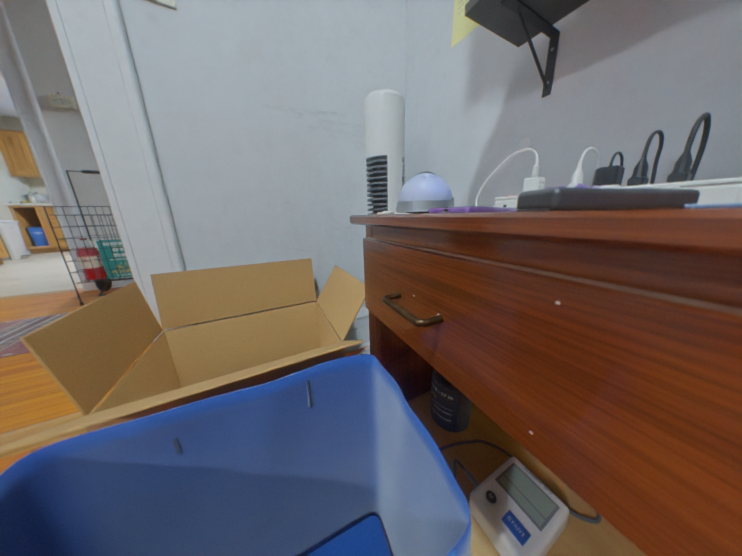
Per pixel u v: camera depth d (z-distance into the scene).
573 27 0.427
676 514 0.120
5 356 1.004
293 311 0.792
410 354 0.618
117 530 0.262
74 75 0.494
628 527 0.138
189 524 0.300
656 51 0.346
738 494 0.102
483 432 0.558
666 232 0.102
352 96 0.803
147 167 0.573
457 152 0.709
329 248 0.882
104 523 0.254
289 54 0.689
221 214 0.692
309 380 0.328
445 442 0.535
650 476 0.127
